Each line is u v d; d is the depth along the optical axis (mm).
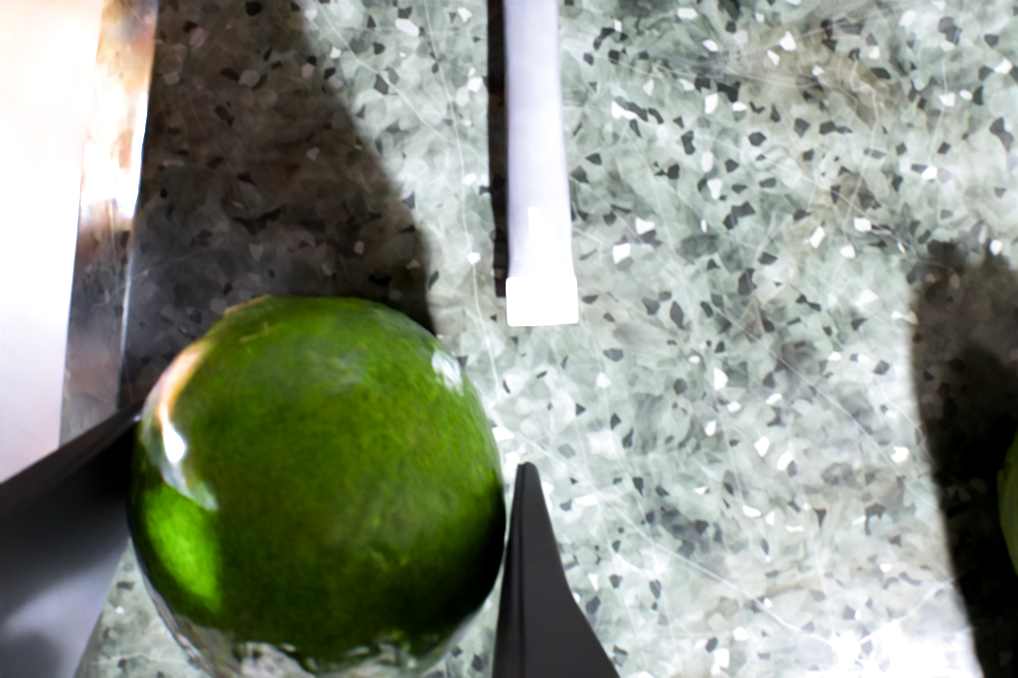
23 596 88
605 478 138
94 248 157
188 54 147
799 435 135
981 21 133
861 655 133
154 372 147
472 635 140
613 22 139
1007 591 131
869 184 134
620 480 138
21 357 228
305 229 144
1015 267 132
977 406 132
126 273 148
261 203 145
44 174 228
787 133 136
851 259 135
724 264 137
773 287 136
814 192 135
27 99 229
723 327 137
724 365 137
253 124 146
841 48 135
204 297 146
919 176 134
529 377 140
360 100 144
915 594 132
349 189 144
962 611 131
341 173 144
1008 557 131
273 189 145
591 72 140
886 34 135
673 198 138
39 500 89
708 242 137
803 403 135
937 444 132
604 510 138
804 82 136
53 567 93
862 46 135
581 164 140
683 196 138
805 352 135
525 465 112
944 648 132
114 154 154
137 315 148
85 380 156
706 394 137
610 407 138
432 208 142
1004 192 132
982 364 132
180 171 147
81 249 161
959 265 133
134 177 149
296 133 145
